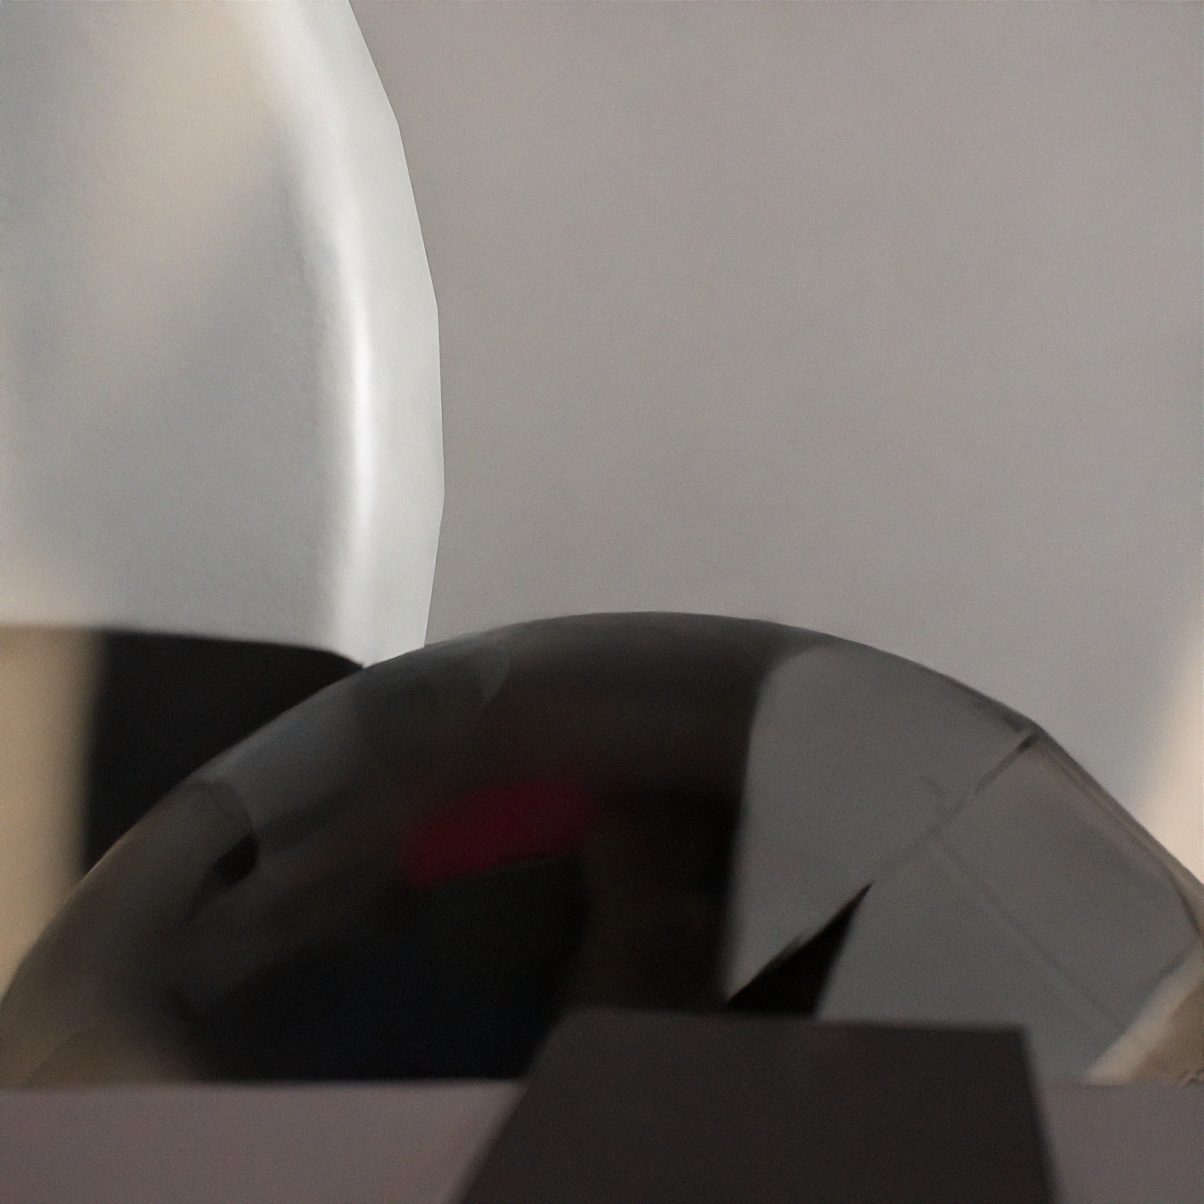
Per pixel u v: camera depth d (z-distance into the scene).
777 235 0.174
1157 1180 0.050
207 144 0.156
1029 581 0.175
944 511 0.175
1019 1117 0.050
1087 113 0.172
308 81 0.158
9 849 0.160
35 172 0.156
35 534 0.158
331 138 0.158
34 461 0.158
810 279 0.174
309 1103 0.055
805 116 0.173
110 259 0.157
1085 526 0.174
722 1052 0.055
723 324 0.174
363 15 0.174
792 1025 0.058
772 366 0.174
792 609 0.176
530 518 0.176
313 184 0.157
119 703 0.159
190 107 0.156
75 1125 0.054
